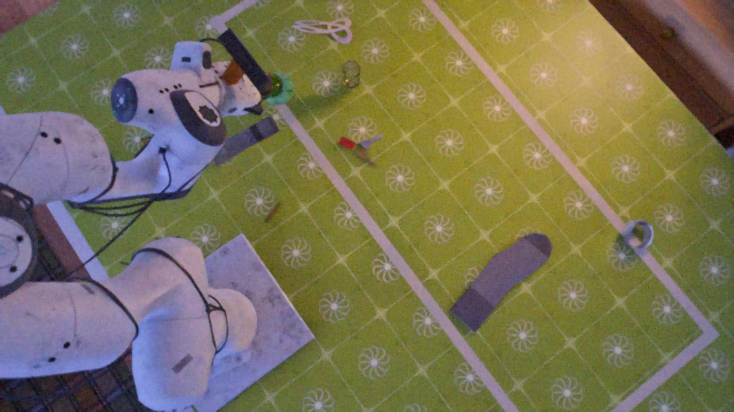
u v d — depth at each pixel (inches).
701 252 48.08
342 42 52.24
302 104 50.86
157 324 30.70
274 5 53.16
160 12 52.87
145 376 30.31
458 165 49.66
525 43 52.51
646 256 47.94
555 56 52.23
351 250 47.80
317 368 45.53
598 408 45.04
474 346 46.06
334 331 46.22
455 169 49.57
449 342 46.11
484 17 53.10
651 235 47.63
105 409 72.23
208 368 32.27
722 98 54.13
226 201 48.68
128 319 27.75
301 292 46.93
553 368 45.72
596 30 52.91
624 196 49.16
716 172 49.76
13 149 23.49
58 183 25.36
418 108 50.88
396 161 49.69
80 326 25.43
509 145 50.15
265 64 51.74
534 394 45.23
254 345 45.23
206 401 44.20
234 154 49.68
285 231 48.12
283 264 47.46
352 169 49.48
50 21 52.53
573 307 46.88
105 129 50.10
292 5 53.19
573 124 50.68
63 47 51.92
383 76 51.58
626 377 45.62
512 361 45.81
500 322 46.53
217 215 48.39
